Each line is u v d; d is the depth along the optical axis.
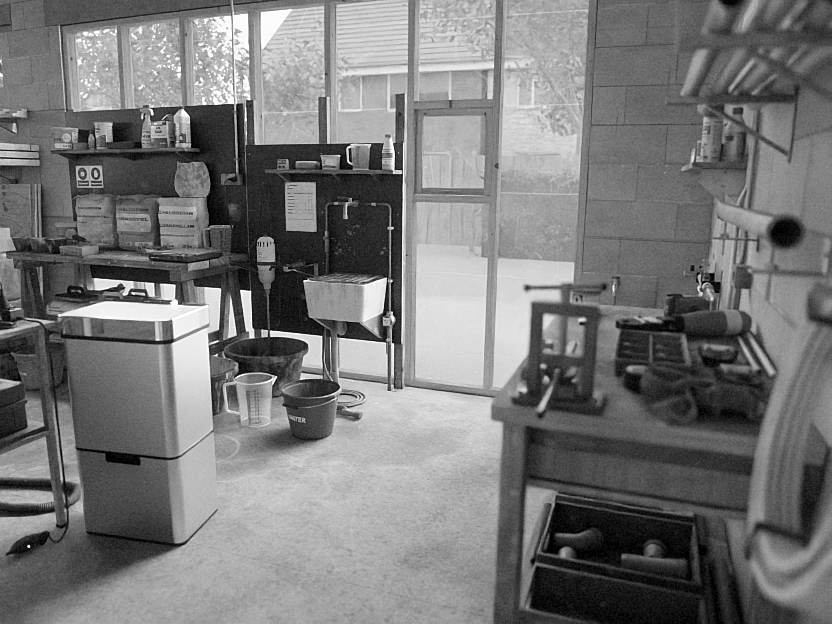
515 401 1.227
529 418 1.197
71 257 3.967
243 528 2.385
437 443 3.197
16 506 2.437
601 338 1.739
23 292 4.250
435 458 3.022
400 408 3.684
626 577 1.551
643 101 3.282
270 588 2.032
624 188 3.396
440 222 12.518
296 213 4.024
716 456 1.163
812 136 1.313
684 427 1.105
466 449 3.128
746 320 1.766
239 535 2.337
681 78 3.199
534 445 1.313
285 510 2.523
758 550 0.829
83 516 2.440
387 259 3.868
